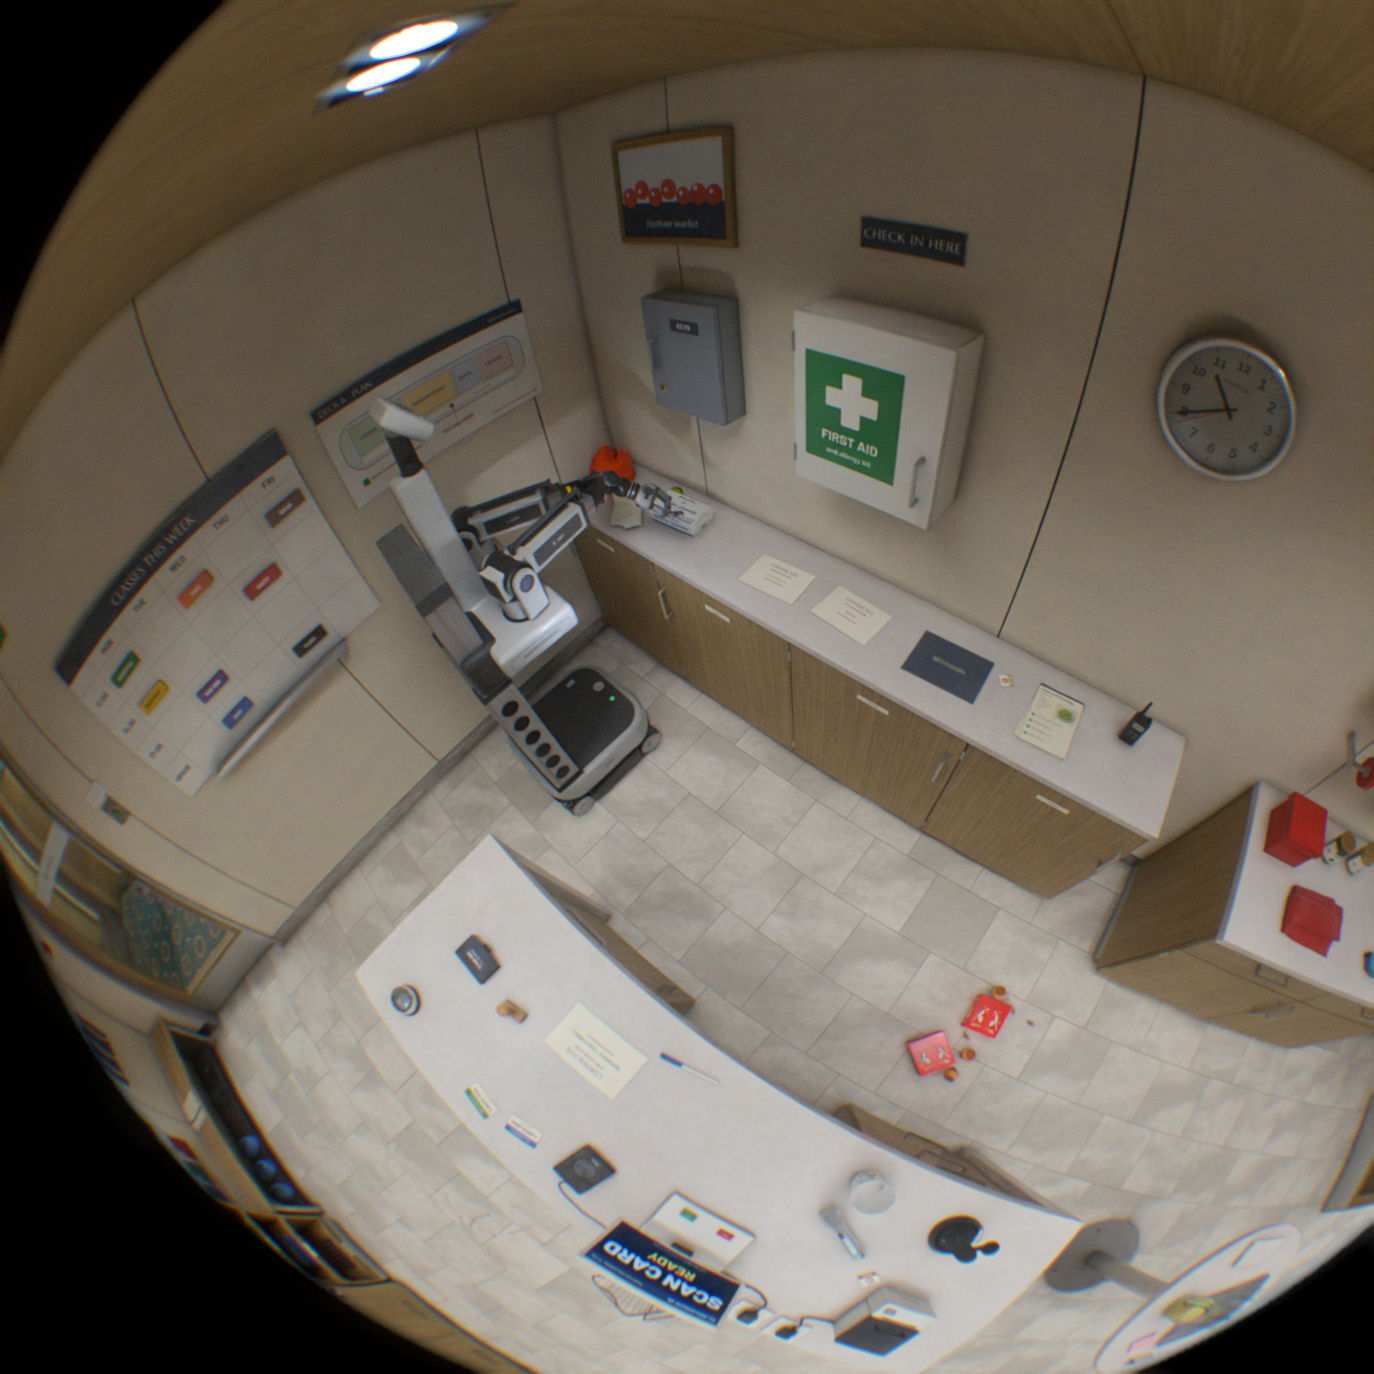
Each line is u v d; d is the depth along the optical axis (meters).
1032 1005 1.581
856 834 2.119
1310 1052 1.072
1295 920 0.898
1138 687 1.392
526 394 1.799
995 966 1.709
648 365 1.809
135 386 0.524
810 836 2.116
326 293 0.971
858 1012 1.619
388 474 1.458
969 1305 0.359
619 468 2.096
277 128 0.249
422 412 1.468
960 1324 0.308
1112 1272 0.506
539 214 1.419
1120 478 1.077
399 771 1.952
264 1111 0.696
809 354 1.185
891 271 1.088
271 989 1.239
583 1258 0.358
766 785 2.271
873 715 1.665
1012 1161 1.128
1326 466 0.718
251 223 0.627
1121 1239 0.708
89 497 0.473
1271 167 0.453
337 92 0.286
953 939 1.800
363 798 1.799
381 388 1.294
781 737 2.241
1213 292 0.693
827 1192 0.644
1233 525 0.946
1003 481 1.289
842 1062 1.483
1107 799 1.261
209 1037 0.821
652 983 1.285
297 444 1.120
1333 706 0.955
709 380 1.531
